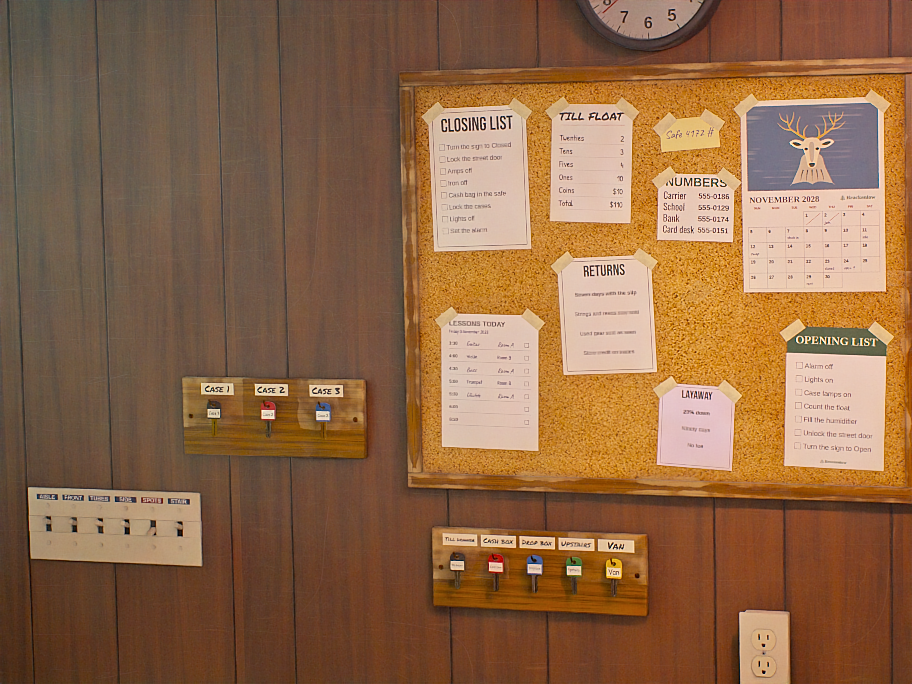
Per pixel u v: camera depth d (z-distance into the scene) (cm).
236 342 350.7
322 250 344.8
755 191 321.7
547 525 337.6
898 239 316.1
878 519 322.0
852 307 319.0
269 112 345.4
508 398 336.2
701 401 327.0
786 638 324.1
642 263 327.8
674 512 331.3
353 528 347.5
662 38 320.4
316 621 350.9
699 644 332.0
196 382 351.9
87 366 359.2
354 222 342.7
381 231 341.5
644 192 326.9
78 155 356.2
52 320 360.4
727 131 322.3
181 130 350.3
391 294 341.9
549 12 330.1
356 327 344.2
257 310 349.1
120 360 357.3
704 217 324.4
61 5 354.7
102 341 358.0
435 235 337.4
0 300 363.0
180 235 352.0
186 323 353.1
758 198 321.7
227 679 356.6
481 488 338.2
